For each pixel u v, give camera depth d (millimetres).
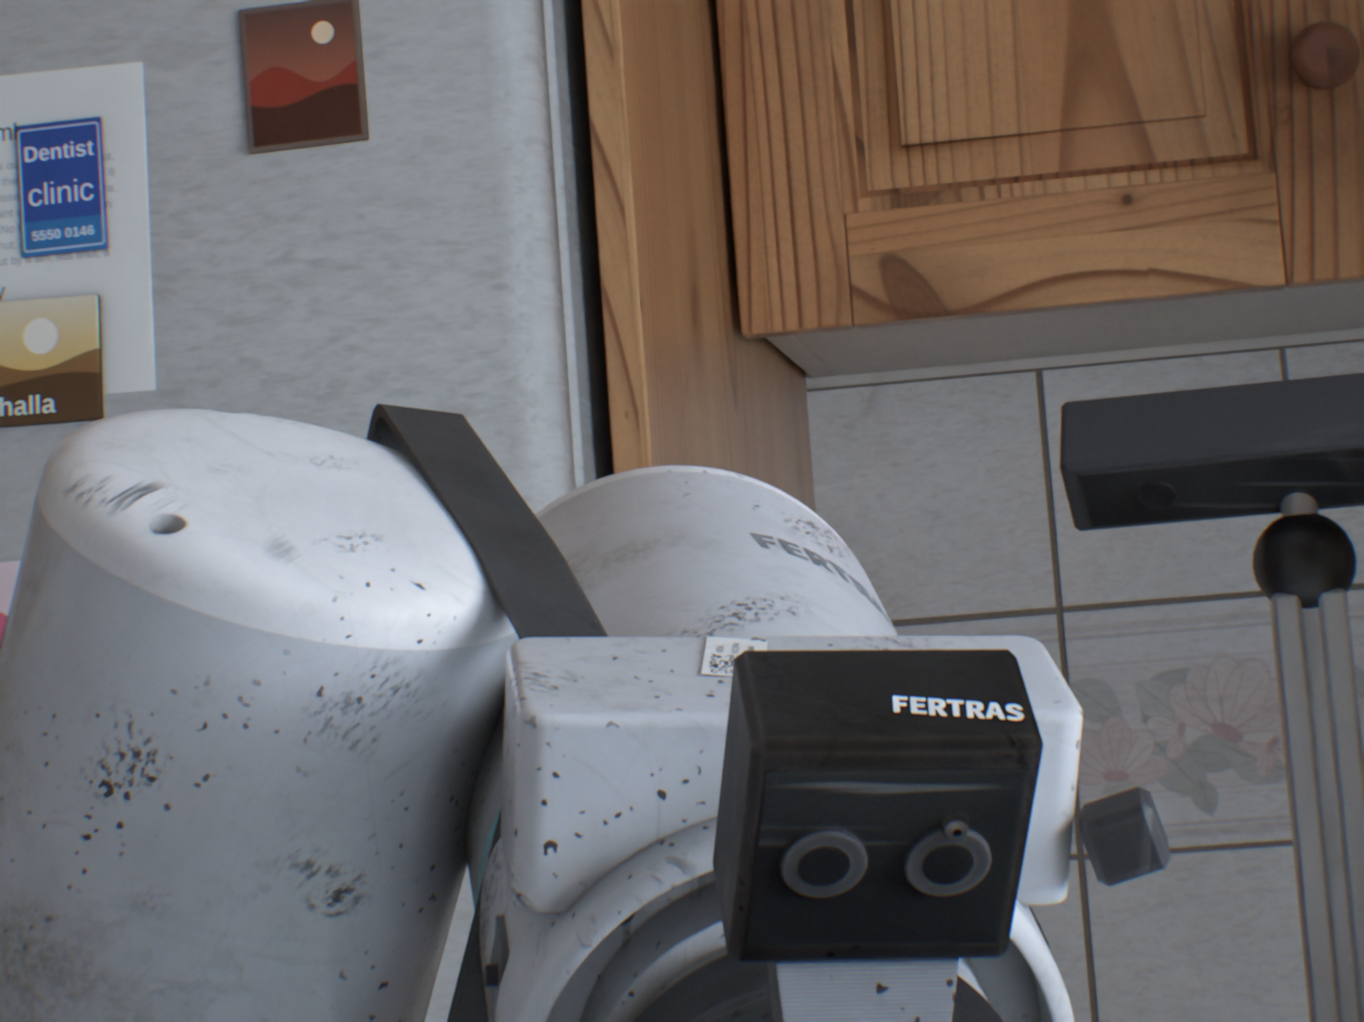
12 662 606
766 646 548
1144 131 1721
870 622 635
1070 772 531
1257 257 1696
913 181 1741
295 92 1403
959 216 1723
